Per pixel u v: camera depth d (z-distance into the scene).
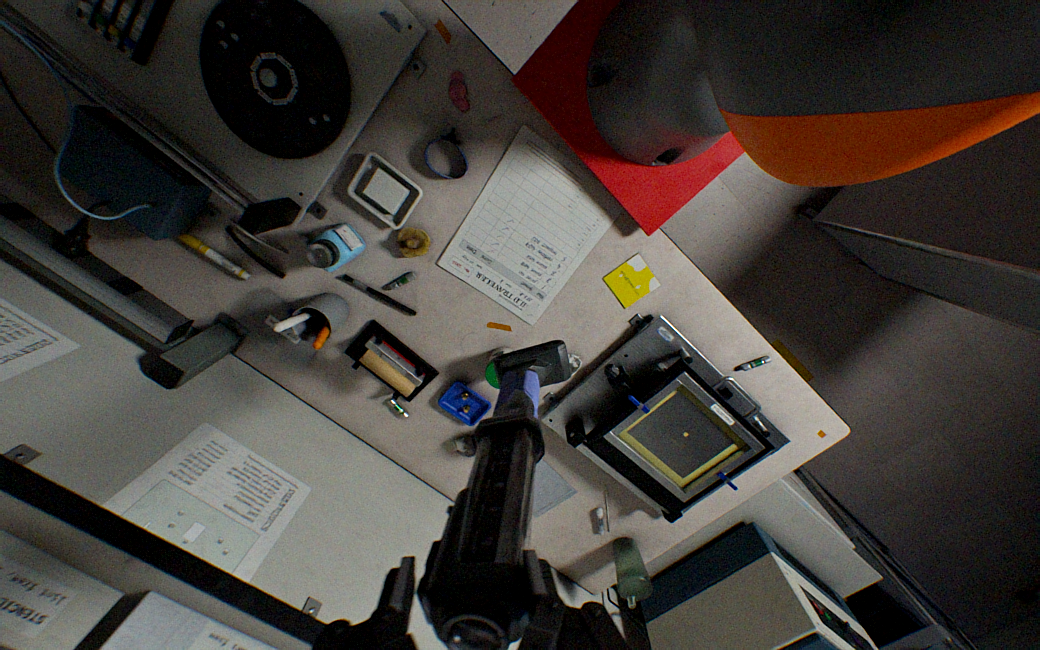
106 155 0.621
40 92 0.663
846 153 0.261
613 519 1.000
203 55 0.611
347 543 0.742
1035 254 0.845
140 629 0.354
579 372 0.839
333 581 0.680
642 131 0.542
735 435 0.812
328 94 0.628
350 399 0.883
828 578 1.122
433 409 0.887
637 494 0.934
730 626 0.909
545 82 0.610
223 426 0.734
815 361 1.804
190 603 0.382
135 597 0.381
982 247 0.939
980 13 0.174
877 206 1.260
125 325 0.686
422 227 0.731
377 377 0.850
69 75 0.546
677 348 0.785
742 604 0.919
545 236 0.730
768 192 1.531
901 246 1.161
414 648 0.157
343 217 0.729
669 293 0.766
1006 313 1.103
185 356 0.711
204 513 0.619
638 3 0.506
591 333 0.804
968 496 2.079
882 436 1.950
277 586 0.620
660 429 0.812
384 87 0.630
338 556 0.715
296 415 0.858
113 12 0.589
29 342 0.616
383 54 0.613
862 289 1.668
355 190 0.704
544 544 1.041
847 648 0.830
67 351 0.643
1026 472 2.009
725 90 0.296
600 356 0.823
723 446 0.823
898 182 1.240
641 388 0.822
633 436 0.820
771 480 0.936
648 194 0.669
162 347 0.700
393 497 0.884
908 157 0.246
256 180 0.691
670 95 0.433
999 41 0.175
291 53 0.608
